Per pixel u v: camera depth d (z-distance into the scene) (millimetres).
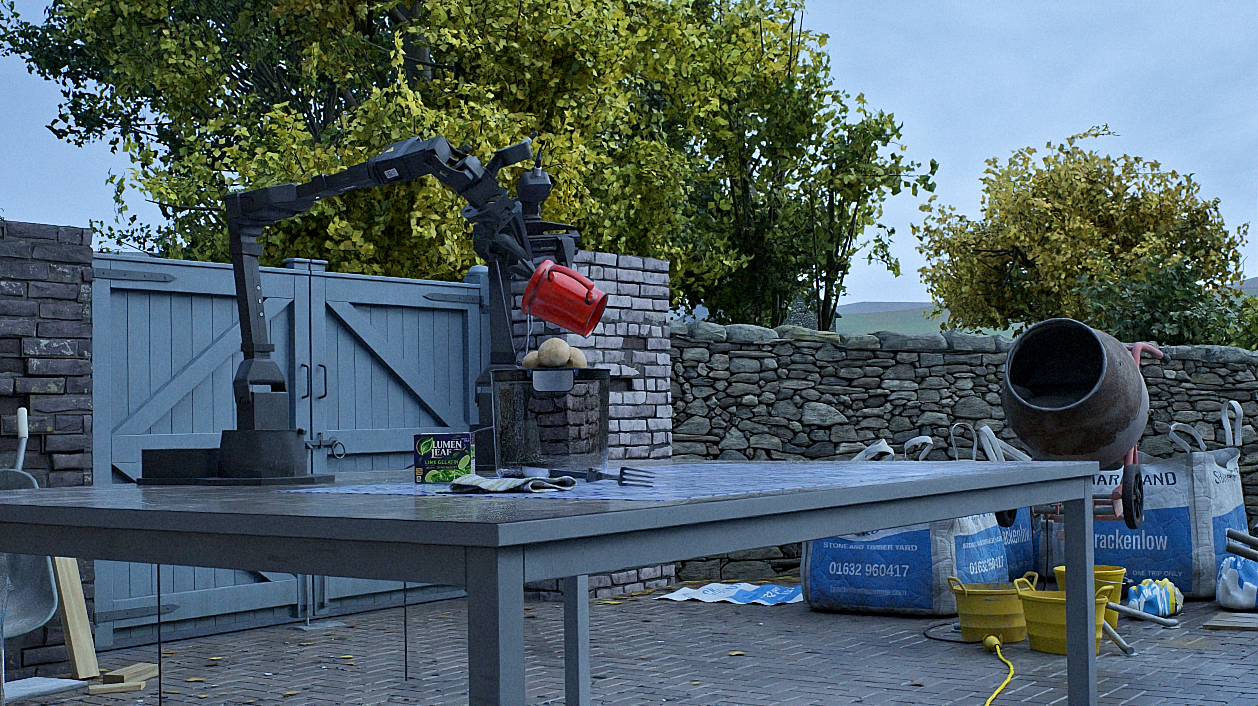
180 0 15530
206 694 5801
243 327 2452
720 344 9646
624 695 5656
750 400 9639
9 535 1928
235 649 6930
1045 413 6582
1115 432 6656
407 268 13821
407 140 2391
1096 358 7102
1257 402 10493
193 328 7195
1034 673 5939
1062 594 6598
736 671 6140
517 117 14592
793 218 17602
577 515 1546
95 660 6179
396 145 2392
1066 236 44946
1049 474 2534
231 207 2432
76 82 19891
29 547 1902
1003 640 6716
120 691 5868
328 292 7825
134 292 6941
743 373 9653
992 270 46365
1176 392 10301
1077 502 2694
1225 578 7587
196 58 15147
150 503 1882
